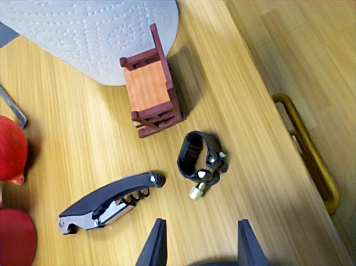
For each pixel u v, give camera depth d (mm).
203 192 252
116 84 324
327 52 984
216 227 239
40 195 330
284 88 1010
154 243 116
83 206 282
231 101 265
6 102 392
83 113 338
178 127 281
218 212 242
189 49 301
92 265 277
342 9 1004
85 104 341
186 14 316
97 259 276
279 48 1059
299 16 1062
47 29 232
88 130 327
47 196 325
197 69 290
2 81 423
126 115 311
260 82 259
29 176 345
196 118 275
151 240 118
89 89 345
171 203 262
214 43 291
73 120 342
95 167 309
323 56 985
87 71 301
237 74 271
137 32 268
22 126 370
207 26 300
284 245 215
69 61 285
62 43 250
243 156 247
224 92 271
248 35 1127
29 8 211
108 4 234
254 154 243
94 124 326
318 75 975
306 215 215
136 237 266
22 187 345
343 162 872
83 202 283
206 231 242
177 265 244
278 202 225
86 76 353
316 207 214
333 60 968
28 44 423
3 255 278
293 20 1067
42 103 373
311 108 954
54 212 314
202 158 261
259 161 240
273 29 1090
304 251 209
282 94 341
